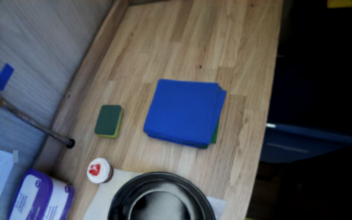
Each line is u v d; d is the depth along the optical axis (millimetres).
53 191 362
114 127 426
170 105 362
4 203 403
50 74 420
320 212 586
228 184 316
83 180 454
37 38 355
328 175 600
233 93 361
